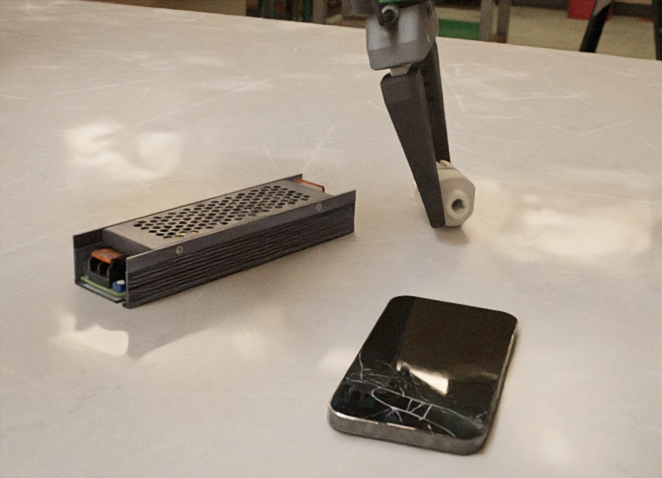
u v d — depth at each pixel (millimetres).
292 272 669
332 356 563
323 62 1290
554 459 477
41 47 1303
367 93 1144
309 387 530
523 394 533
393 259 697
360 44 1413
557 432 499
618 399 532
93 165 860
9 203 766
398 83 678
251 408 509
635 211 811
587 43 3840
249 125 998
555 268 694
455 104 1114
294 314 610
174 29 1458
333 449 478
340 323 602
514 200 823
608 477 465
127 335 576
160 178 836
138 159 881
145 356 554
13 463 456
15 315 593
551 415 514
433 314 596
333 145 946
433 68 786
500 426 503
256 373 542
